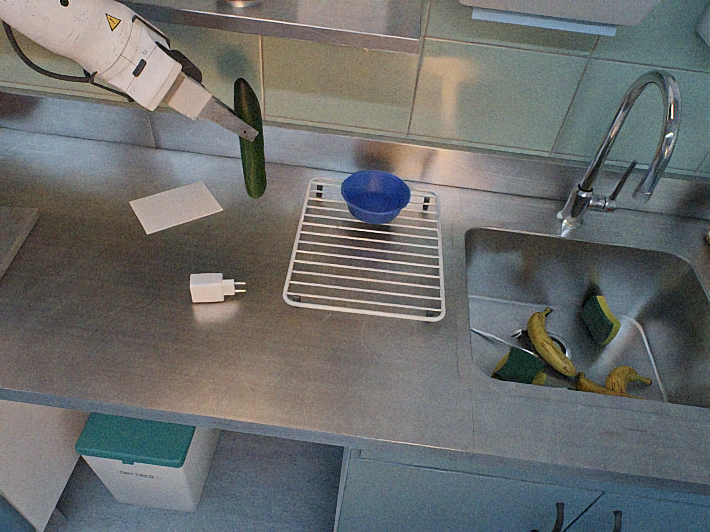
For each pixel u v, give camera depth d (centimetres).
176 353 80.4
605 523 90.4
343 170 115.9
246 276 92.5
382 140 109.9
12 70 109.7
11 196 101.8
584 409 79.6
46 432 129.8
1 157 109.8
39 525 132.2
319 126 111.6
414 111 107.0
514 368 101.0
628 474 73.3
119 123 113.3
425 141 111.1
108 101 111.5
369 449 75.9
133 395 75.0
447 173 113.7
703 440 77.7
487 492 86.5
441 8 92.8
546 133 107.5
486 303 119.3
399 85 103.5
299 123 111.6
